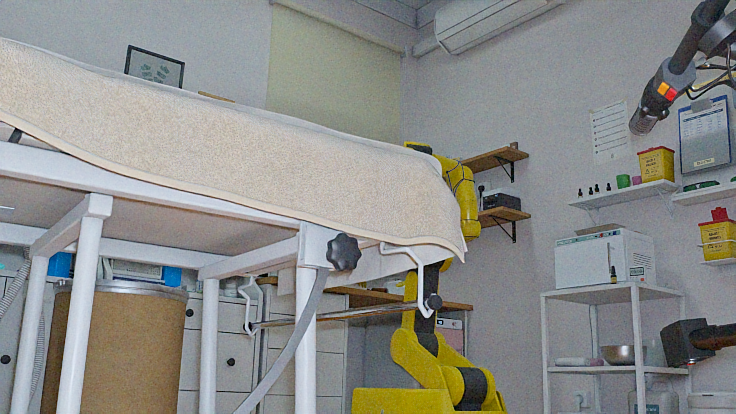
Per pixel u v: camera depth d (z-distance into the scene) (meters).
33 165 0.809
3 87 0.735
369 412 2.781
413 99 4.579
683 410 2.799
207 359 1.329
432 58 4.548
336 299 3.303
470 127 4.137
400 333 2.976
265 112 0.979
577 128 3.508
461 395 2.608
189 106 0.884
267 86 3.841
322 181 0.983
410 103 4.554
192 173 0.869
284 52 3.964
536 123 3.732
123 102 0.836
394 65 4.513
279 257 1.123
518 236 3.684
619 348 2.662
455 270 4.010
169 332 2.101
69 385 0.835
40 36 3.113
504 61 4.014
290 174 0.953
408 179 1.082
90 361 1.955
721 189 2.727
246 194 0.907
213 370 1.331
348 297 3.350
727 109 2.870
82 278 0.870
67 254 2.705
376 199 1.034
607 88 3.406
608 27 3.468
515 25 3.957
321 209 0.972
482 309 3.787
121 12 3.389
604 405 3.091
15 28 3.048
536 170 3.671
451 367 2.659
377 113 4.327
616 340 3.108
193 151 0.877
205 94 3.582
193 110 0.886
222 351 2.897
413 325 2.977
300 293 1.052
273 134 0.948
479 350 3.747
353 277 1.334
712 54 0.710
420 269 1.056
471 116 4.148
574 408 3.211
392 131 4.377
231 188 0.896
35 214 1.154
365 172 1.028
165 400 2.057
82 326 0.857
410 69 4.617
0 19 3.013
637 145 3.212
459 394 2.602
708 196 2.807
